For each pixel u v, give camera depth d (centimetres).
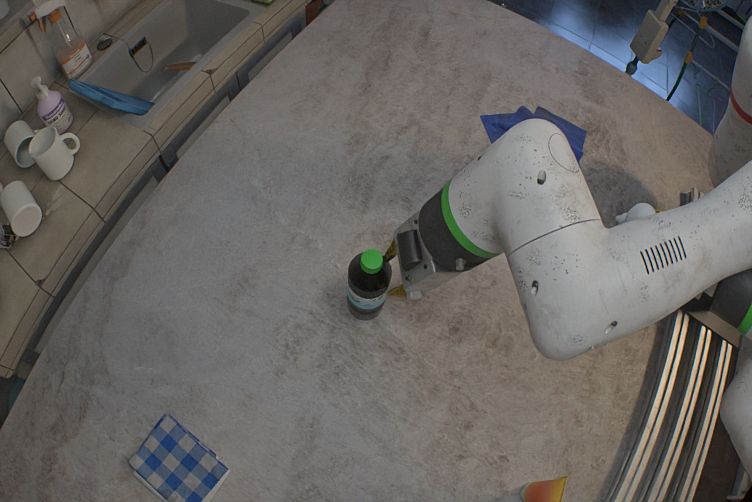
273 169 90.7
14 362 71.0
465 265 52.0
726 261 32.4
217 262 81.7
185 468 64.9
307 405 71.8
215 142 93.1
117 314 76.3
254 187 88.7
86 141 88.0
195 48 130.2
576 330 36.1
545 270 37.9
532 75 106.4
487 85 103.6
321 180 90.0
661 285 33.7
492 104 100.9
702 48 259.2
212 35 122.6
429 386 73.9
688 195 92.3
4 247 73.1
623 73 111.0
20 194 73.3
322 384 73.4
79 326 74.6
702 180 96.6
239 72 107.9
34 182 83.1
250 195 87.9
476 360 76.0
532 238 39.0
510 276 82.9
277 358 74.9
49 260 75.6
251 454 67.7
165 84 126.6
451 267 52.9
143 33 107.2
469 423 71.3
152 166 94.6
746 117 46.8
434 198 52.6
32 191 82.1
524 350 76.9
